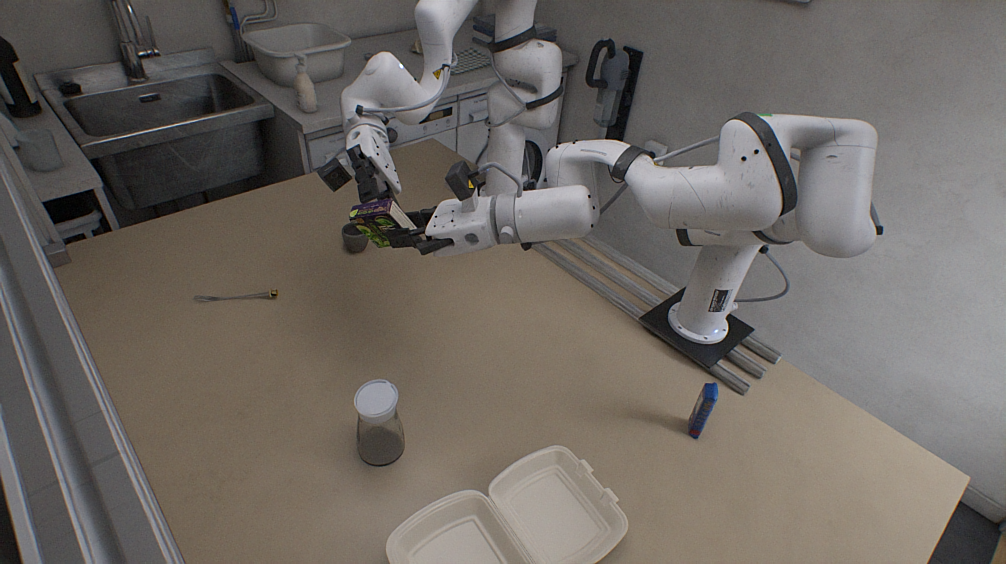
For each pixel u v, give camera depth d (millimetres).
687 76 1987
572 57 2278
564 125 2512
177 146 1617
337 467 902
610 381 1087
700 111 2004
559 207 768
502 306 1229
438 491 884
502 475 879
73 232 1443
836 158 685
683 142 2104
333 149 1780
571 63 2289
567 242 1400
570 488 900
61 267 1218
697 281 1096
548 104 1286
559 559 815
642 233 2429
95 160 1589
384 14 2286
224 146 1711
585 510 876
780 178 670
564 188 783
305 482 878
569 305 1249
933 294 1685
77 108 1663
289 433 944
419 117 1048
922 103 1518
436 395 1029
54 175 1321
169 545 259
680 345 1140
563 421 1005
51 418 287
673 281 2409
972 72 1417
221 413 964
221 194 2216
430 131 2015
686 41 1938
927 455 1008
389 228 855
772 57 1753
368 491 875
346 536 819
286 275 1254
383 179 931
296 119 1648
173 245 1305
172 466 882
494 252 1379
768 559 840
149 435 921
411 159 1712
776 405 1072
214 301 1173
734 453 981
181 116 1868
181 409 964
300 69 1617
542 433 982
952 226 1580
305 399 1000
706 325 1135
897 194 1650
